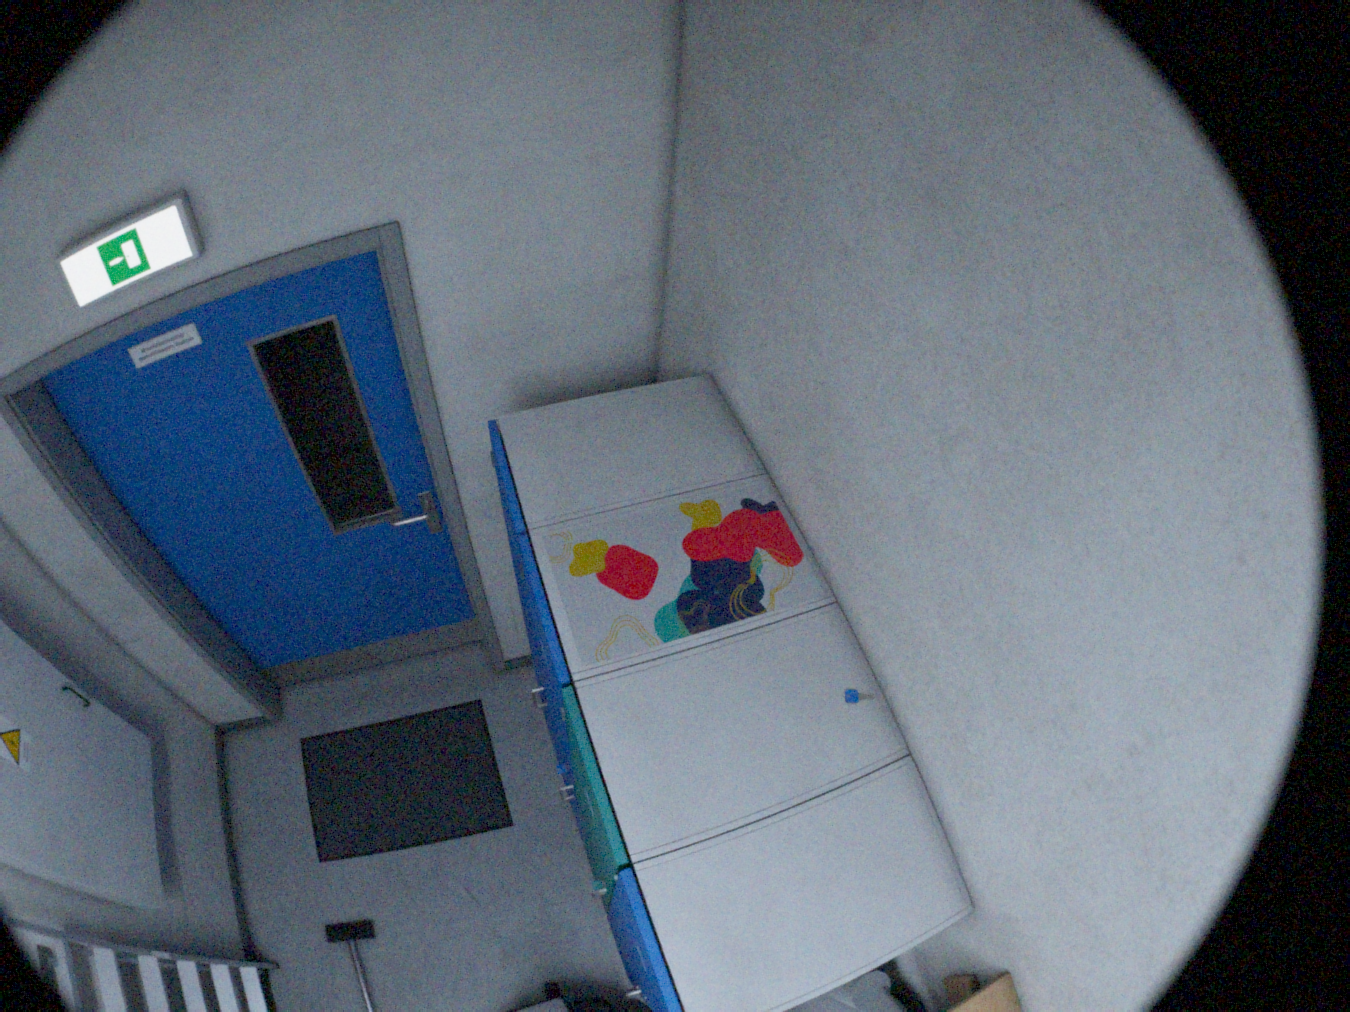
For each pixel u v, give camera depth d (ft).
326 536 7.014
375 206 3.816
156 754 6.551
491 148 3.754
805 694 3.295
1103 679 1.711
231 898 7.016
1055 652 1.957
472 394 5.463
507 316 4.939
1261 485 0.973
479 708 9.300
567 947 7.326
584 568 3.729
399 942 7.218
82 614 5.652
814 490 3.619
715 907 2.663
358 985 6.767
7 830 2.850
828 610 3.586
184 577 6.678
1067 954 1.801
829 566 3.643
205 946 5.737
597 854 4.550
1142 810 1.491
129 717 6.162
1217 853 1.093
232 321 4.557
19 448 3.851
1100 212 1.287
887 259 2.410
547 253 4.582
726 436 4.338
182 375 4.725
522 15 3.013
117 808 4.695
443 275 4.453
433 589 8.476
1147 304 1.242
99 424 4.656
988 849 2.443
